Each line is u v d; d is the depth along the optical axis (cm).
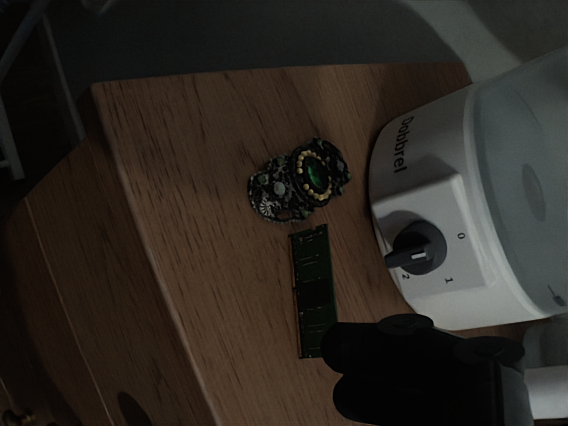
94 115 23.4
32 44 121.2
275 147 30.6
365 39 65.4
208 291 24.8
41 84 120.8
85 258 30.6
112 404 34.1
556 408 37.5
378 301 33.7
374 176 35.1
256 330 26.2
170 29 90.0
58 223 32.1
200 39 85.5
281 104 32.0
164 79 26.2
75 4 109.6
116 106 23.8
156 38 93.2
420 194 30.7
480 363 10.3
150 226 23.5
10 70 115.7
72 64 116.3
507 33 53.3
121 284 28.2
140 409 31.2
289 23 72.7
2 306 46.8
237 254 26.6
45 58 122.3
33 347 43.2
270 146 30.4
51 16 118.4
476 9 54.9
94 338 32.9
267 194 28.5
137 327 28.3
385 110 40.6
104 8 102.3
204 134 27.1
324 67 36.3
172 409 28.3
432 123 33.1
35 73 120.3
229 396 24.0
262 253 27.8
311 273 27.7
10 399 56.5
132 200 23.2
